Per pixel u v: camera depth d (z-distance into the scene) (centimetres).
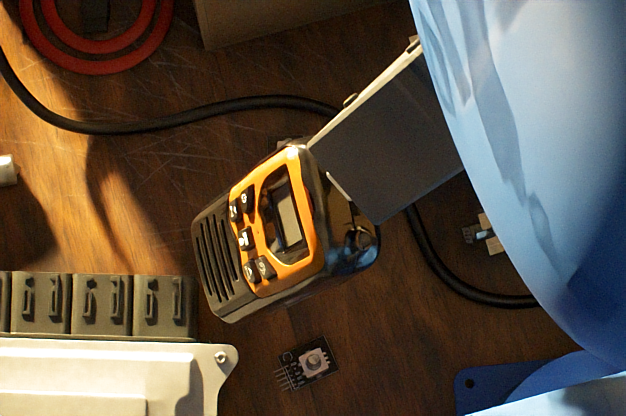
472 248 84.6
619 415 55.7
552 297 35.7
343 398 83.0
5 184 83.6
